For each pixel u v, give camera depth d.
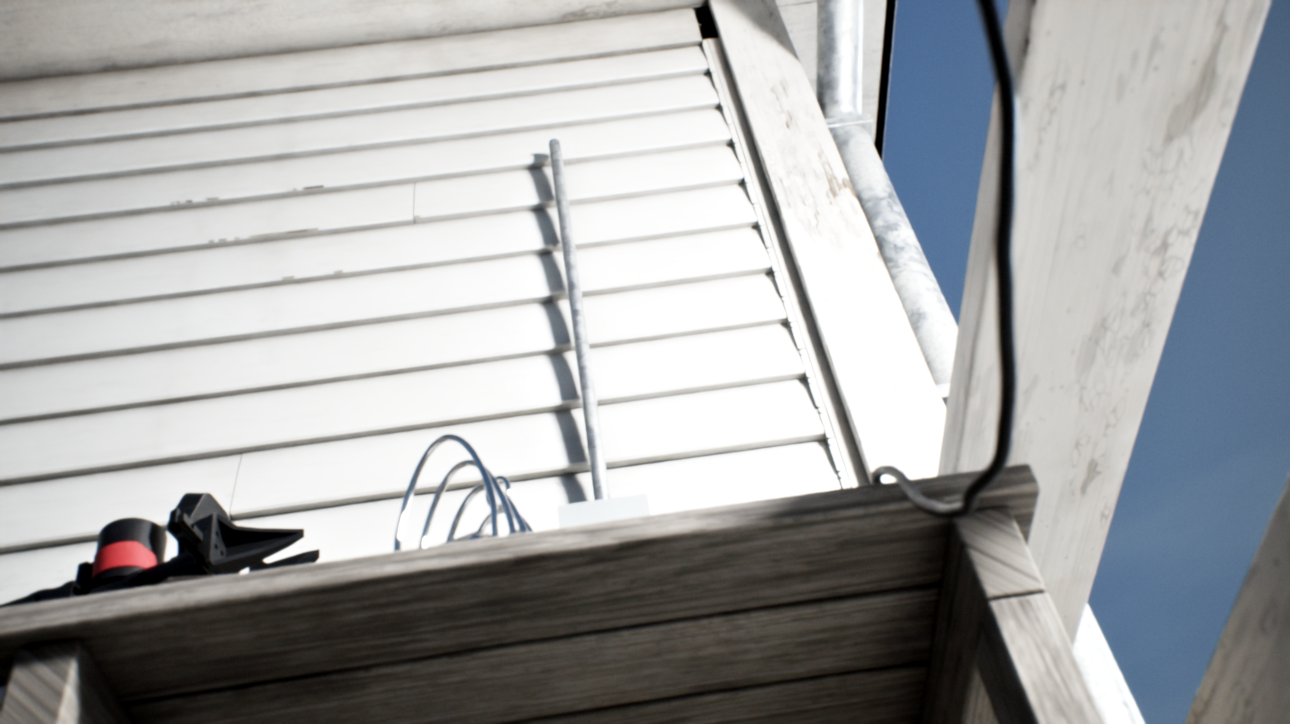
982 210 0.833
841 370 1.530
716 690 0.921
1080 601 1.117
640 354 1.612
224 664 0.817
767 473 1.454
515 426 1.535
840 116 1.988
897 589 0.864
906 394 1.494
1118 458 0.990
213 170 1.972
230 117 2.061
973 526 0.798
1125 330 0.895
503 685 0.875
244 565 1.164
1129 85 0.755
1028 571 0.772
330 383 1.615
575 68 2.122
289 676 0.836
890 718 0.971
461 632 0.828
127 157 1.996
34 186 1.969
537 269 1.745
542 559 0.788
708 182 1.865
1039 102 0.754
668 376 1.572
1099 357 0.910
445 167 1.928
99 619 0.773
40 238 1.860
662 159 1.922
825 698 0.940
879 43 2.336
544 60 2.141
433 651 0.838
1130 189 0.809
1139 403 0.949
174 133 2.054
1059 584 1.096
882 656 0.912
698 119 1.992
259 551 1.166
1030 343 0.891
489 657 0.851
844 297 1.626
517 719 0.907
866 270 1.662
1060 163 0.787
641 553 0.797
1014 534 0.792
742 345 1.611
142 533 1.238
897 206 1.825
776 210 1.800
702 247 1.760
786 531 0.801
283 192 1.908
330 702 0.861
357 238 1.824
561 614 0.829
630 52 2.151
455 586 0.795
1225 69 0.757
